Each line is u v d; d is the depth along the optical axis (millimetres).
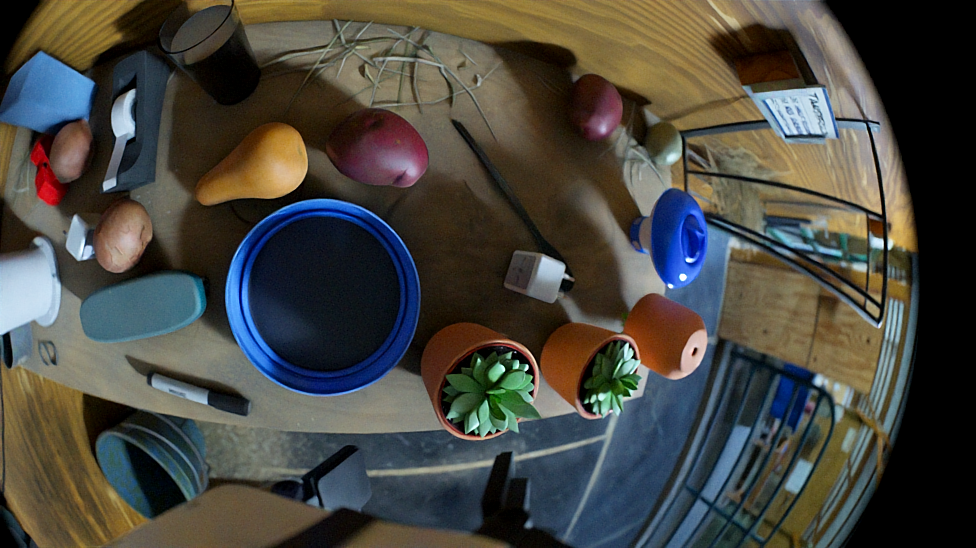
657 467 1957
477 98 325
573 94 311
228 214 283
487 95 327
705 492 2670
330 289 314
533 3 221
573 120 321
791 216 524
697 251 305
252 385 315
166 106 236
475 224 347
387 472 1333
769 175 388
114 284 215
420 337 352
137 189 245
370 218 300
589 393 306
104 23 107
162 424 547
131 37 166
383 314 334
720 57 179
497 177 340
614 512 1917
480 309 364
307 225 302
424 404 366
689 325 295
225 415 310
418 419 368
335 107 292
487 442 1430
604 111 294
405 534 62
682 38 187
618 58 279
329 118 292
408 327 325
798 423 1159
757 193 513
